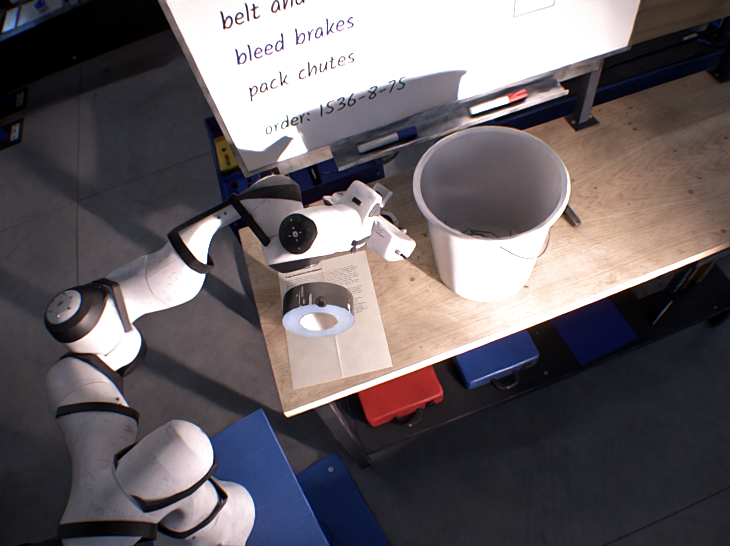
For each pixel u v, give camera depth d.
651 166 1.202
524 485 1.702
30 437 2.048
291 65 0.901
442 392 1.626
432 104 1.080
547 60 1.078
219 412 1.994
